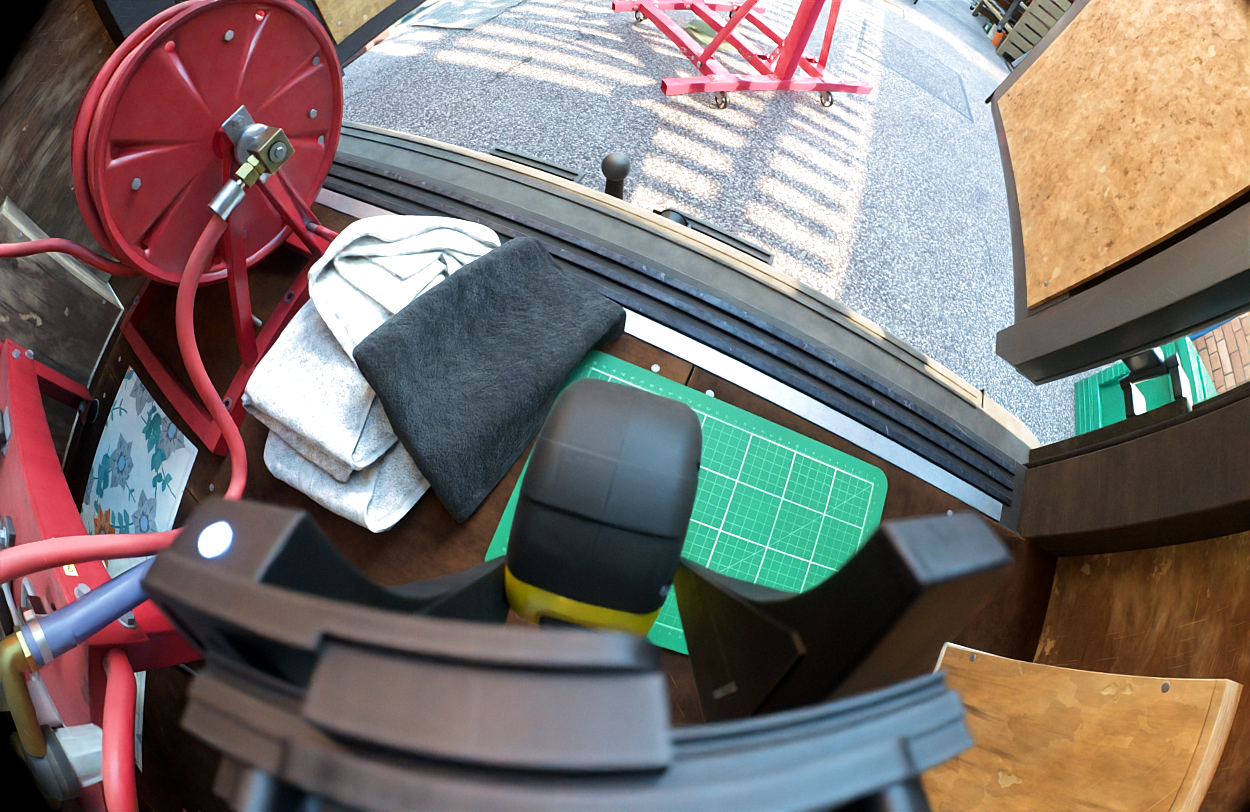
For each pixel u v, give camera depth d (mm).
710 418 412
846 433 427
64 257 199
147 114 120
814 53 1688
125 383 317
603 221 569
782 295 568
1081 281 393
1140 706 109
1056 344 436
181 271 237
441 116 1227
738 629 85
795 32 1120
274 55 211
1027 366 503
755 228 1204
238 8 138
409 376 318
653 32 1544
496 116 1245
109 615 110
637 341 430
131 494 281
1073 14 328
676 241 569
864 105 1571
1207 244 166
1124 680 138
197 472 317
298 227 328
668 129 1302
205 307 374
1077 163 399
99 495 261
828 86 1388
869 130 1498
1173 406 274
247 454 337
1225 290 150
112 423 296
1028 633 381
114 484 275
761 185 1268
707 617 107
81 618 79
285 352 316
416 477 348
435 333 334
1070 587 370
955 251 1335
